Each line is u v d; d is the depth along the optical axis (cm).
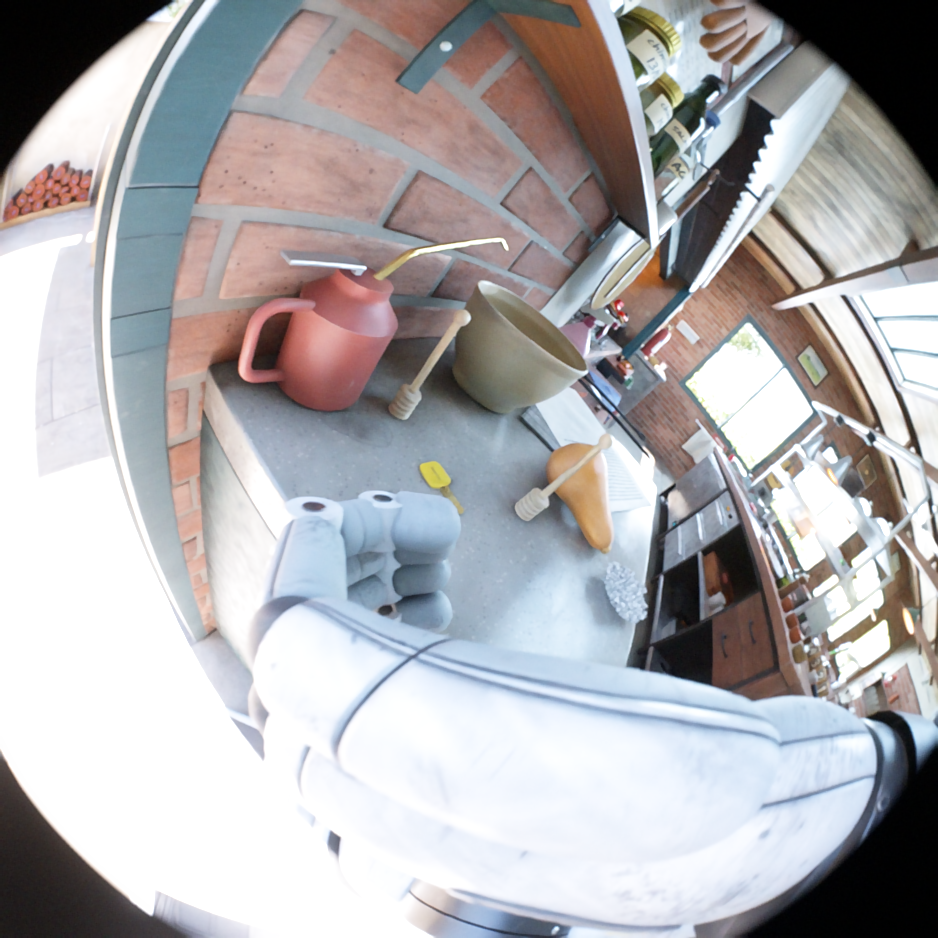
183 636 65.5
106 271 12.2
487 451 35.1
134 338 13.8
